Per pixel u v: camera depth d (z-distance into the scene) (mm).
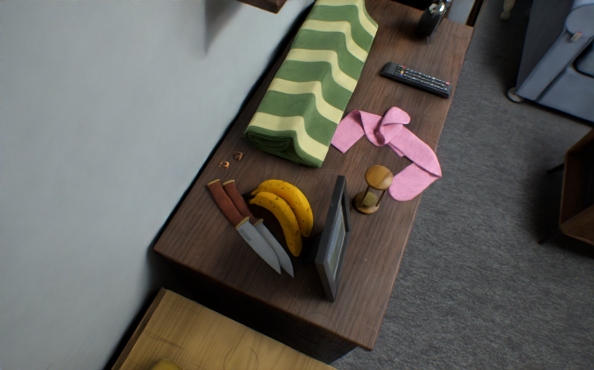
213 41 763
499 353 1577
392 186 925
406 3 1694
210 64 788
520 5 2695
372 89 1076
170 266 1006
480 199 1921
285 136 869
